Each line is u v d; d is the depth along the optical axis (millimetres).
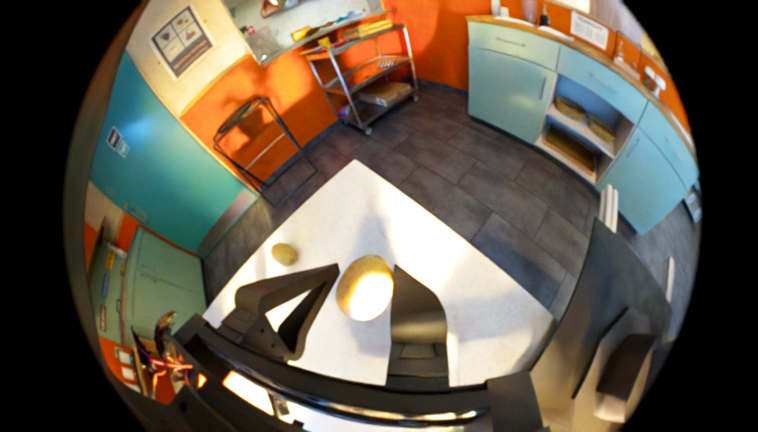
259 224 1495
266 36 1561
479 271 235
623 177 496
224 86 921
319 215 357
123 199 548
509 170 1114
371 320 242
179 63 518
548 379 108
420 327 54
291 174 1699
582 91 645
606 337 88
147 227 841
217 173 1237
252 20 2247
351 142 1675
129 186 578
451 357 191
